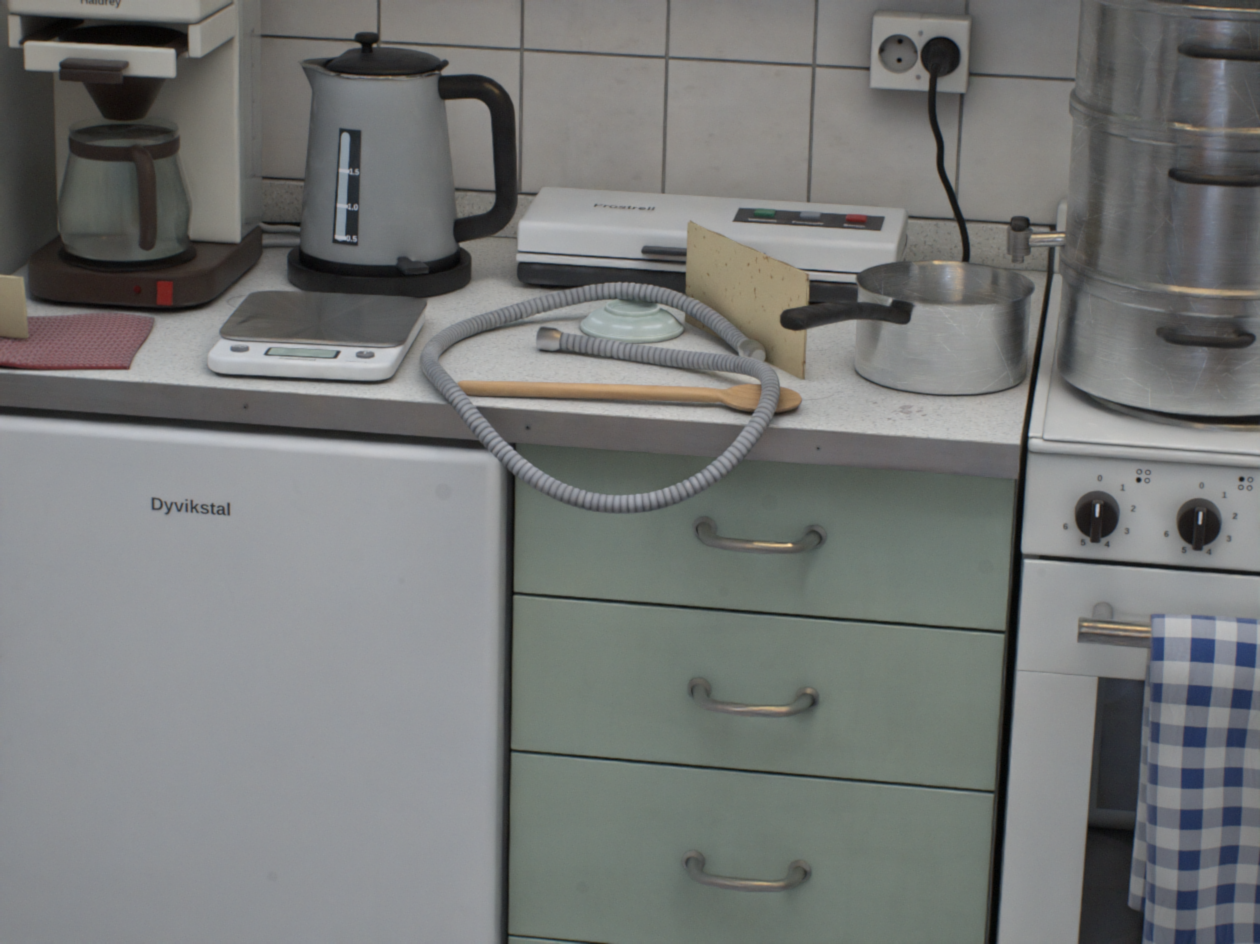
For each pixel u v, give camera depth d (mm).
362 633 2834
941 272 2936
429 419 2766
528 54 3278
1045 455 2708
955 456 2699
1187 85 2653
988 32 3195
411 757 2862
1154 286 2709
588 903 2919
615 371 2866
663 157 3291
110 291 3009
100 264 3014
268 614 2843
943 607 2778
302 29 3309
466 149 3319
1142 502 2706
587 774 2880
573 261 3115
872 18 3210
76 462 2830
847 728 2826
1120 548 2721
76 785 2926
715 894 2895
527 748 2882
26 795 2937
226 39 3016
